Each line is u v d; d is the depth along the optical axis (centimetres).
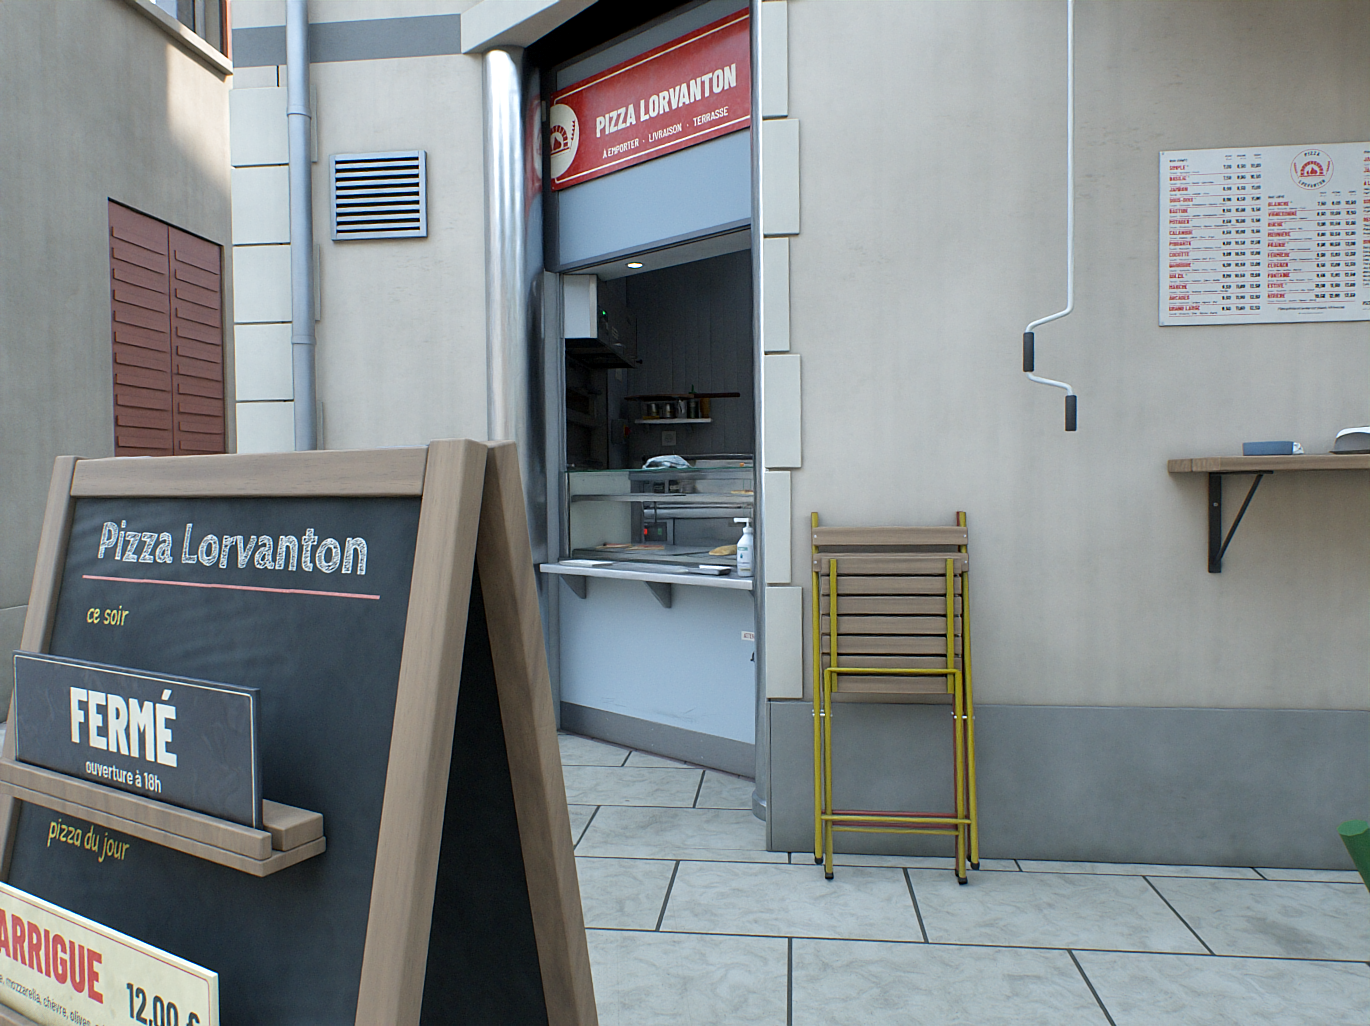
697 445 549.8
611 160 358.7
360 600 74.4
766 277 254.3
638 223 352.0
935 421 251.6
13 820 93.6
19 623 420.8
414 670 69.0
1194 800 245.5
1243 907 222.1
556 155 380.1
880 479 253.6
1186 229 242.7
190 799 72.7
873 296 252.5
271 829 68.8
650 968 196.9
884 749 254.0
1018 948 203.9
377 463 74.8
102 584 93.4
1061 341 247.5
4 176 417.5
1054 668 249.9
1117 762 247.4
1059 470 248.4
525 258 365.8
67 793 79.9
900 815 240.6
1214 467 217.6
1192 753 245.2
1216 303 242.4
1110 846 248.2
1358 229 238.2
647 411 542.9
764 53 252.7
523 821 80.9
